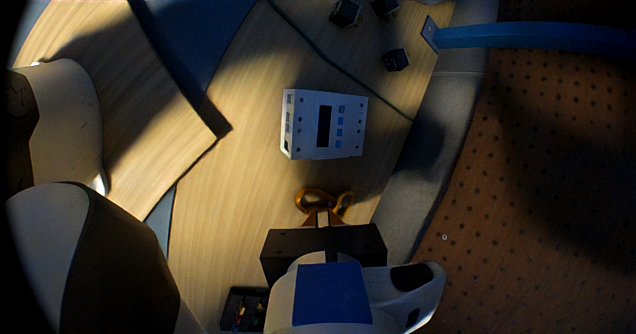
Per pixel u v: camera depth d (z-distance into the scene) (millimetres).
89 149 82
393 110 336
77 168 64
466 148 277
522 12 250
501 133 243
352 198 316
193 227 193
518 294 154
